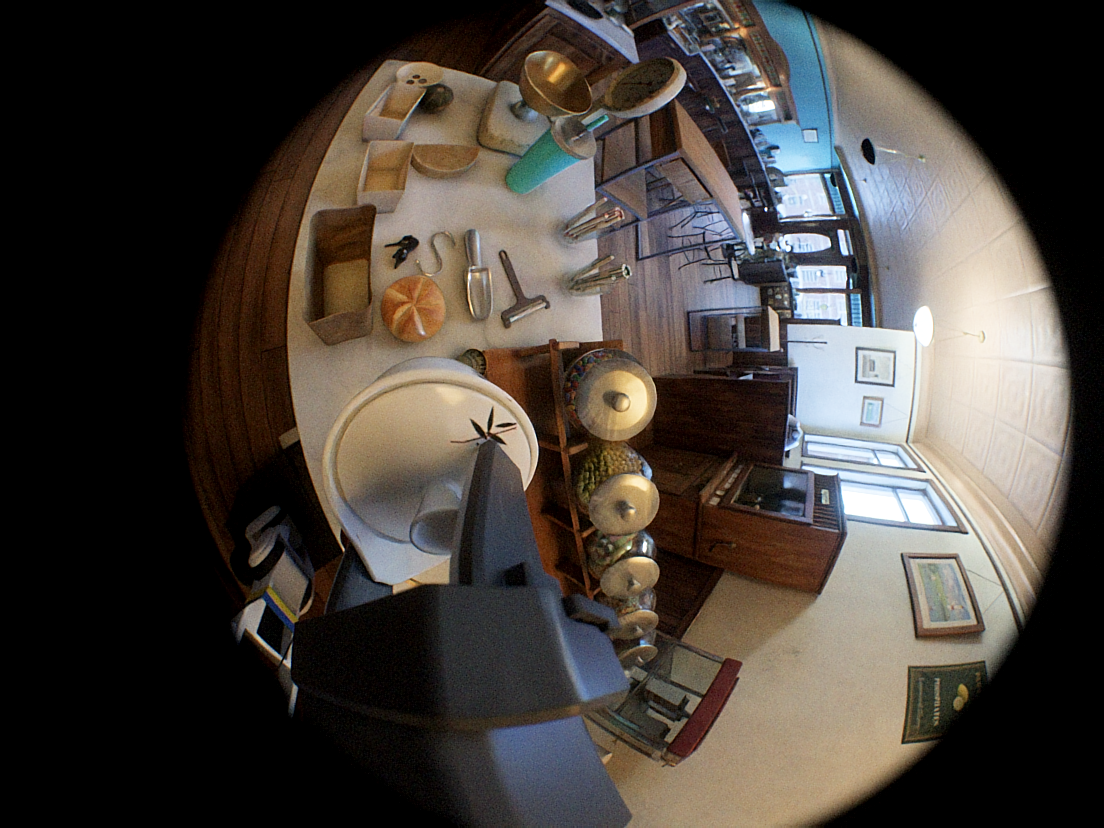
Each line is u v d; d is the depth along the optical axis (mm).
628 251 2039
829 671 631
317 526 491
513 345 461
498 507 66
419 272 294
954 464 1606
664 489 1696
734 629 1062
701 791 264
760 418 1963
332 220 105
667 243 2538
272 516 278
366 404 60
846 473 2487
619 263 1968
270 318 326
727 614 1171
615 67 541
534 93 193
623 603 646
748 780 263
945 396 1948
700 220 3256
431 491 76
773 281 5113
